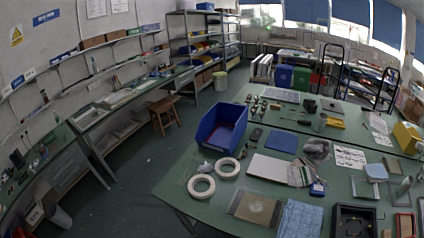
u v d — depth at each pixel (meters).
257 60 3.358
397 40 2.226
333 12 3.393
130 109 2.337
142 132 2.347
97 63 1.615
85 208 1.163
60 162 0.882
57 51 1.030
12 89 0.501
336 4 3.153
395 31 2.109
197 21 3.326
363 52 3.494
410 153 0.484
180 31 2.929
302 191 0.566
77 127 1.154
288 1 3.999
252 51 5.798
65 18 0.947
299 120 0.964
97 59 1.597
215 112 0.986
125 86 1.987
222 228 0.483
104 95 1.805
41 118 1.013
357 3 2.633
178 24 2.810
